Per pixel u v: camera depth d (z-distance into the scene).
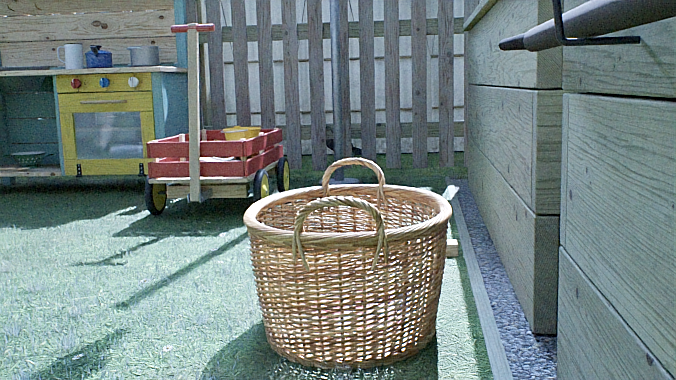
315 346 1.131
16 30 3.370
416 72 3.215
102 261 1.869
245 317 1.396
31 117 3.431
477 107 2.460
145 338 1.289
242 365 1.157
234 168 2.382
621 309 0.692
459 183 3.139
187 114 3.288
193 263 1.835
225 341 1.268
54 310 1.476
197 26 2.355
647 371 0.613
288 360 1.172
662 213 0.571
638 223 0.634
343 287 1.078
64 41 3.350
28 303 1.530
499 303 1.450
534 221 1.228
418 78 3.218
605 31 0.585
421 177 3.340
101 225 2.384
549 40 0.797
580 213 0.867
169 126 3.053
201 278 1.670
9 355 1.218
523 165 1.352
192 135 2.362
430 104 4.396
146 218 2.488
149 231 2.261
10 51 3.390
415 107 3.240
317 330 1.108
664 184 0.565
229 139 2.803
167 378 1.114
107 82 2.958
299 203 1.518
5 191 3.267
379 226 1.060
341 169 3.225
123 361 1.189
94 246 2.067
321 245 1.065
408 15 4.317
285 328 1.147
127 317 1.417
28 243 2.134
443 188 2.982
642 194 0.622
